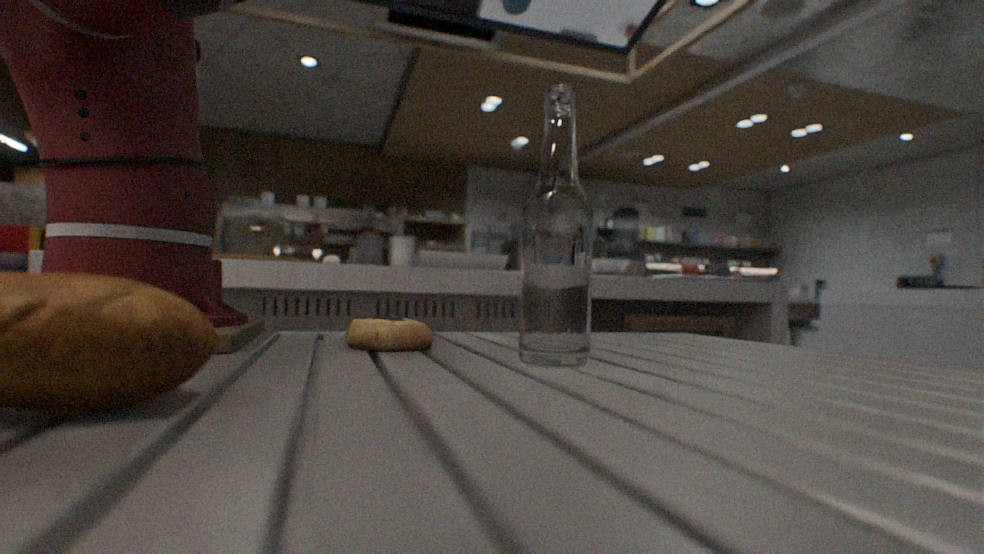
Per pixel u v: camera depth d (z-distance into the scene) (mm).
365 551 110
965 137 4969
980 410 278
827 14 2731
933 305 2133
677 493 147
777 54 3067
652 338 705
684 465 172
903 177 5877
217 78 4064
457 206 6144
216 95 4429
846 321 2489
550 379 340
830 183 6735
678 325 1814
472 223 6204
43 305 196
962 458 196
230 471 155
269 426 206
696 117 4338
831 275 6682
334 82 4077
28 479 144
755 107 4075
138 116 449
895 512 138
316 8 3006
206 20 3178
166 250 456
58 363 194
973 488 158
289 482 177
